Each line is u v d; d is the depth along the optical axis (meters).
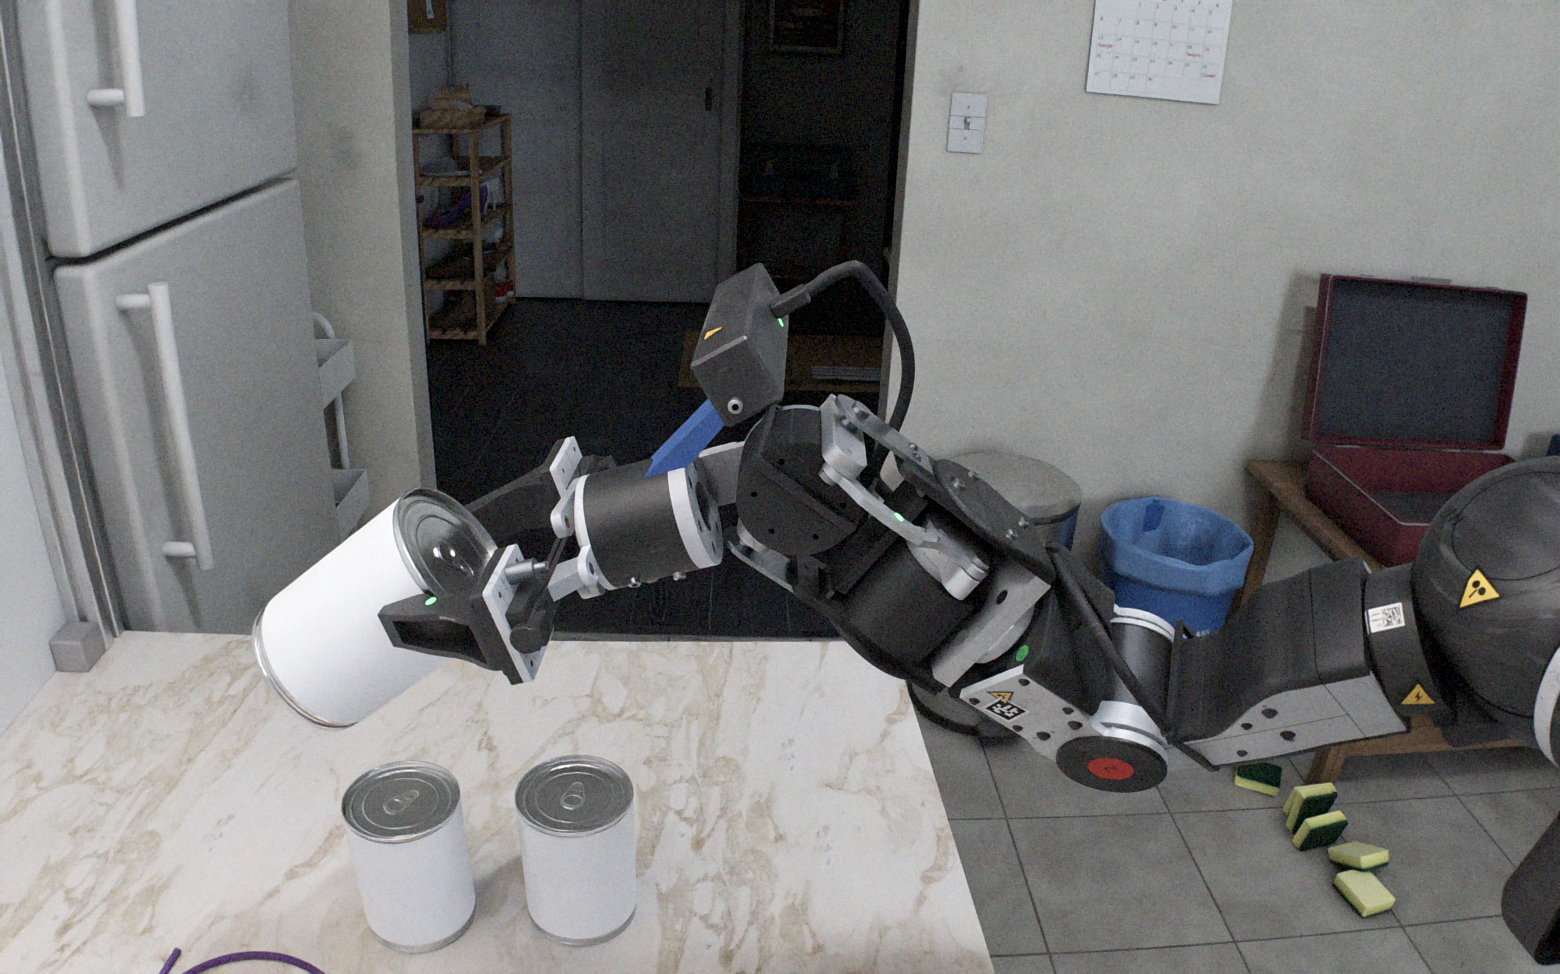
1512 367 2.086
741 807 0.857
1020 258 2.114
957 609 0.492
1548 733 0.355
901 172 2.097
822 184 5.195
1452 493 2.140
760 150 5.119
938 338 2.176
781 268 5.882
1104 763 0.521
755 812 0.853
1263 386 2.247
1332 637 0.442
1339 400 2.117
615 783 0.720
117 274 1.037
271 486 1.474
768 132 5.584
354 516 2.108
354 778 0.857
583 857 0.678
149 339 1.113
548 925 0.708
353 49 1.892
